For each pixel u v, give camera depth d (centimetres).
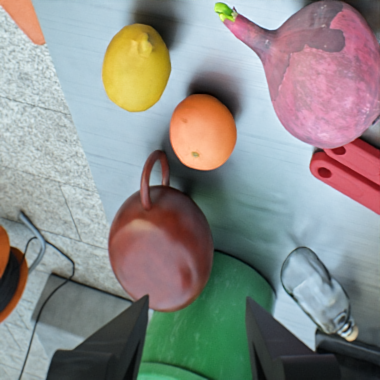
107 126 54.4
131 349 23.8
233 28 35.7
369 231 52.5
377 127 43.8
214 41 43.3
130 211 52.2
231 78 45.2
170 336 58.3
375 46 34.7
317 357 20.9
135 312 25.4
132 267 52.5
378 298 59.3
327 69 32.9
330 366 20.6
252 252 61.0
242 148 50.4
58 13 46.4
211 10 41.4
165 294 52.5
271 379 22.1
